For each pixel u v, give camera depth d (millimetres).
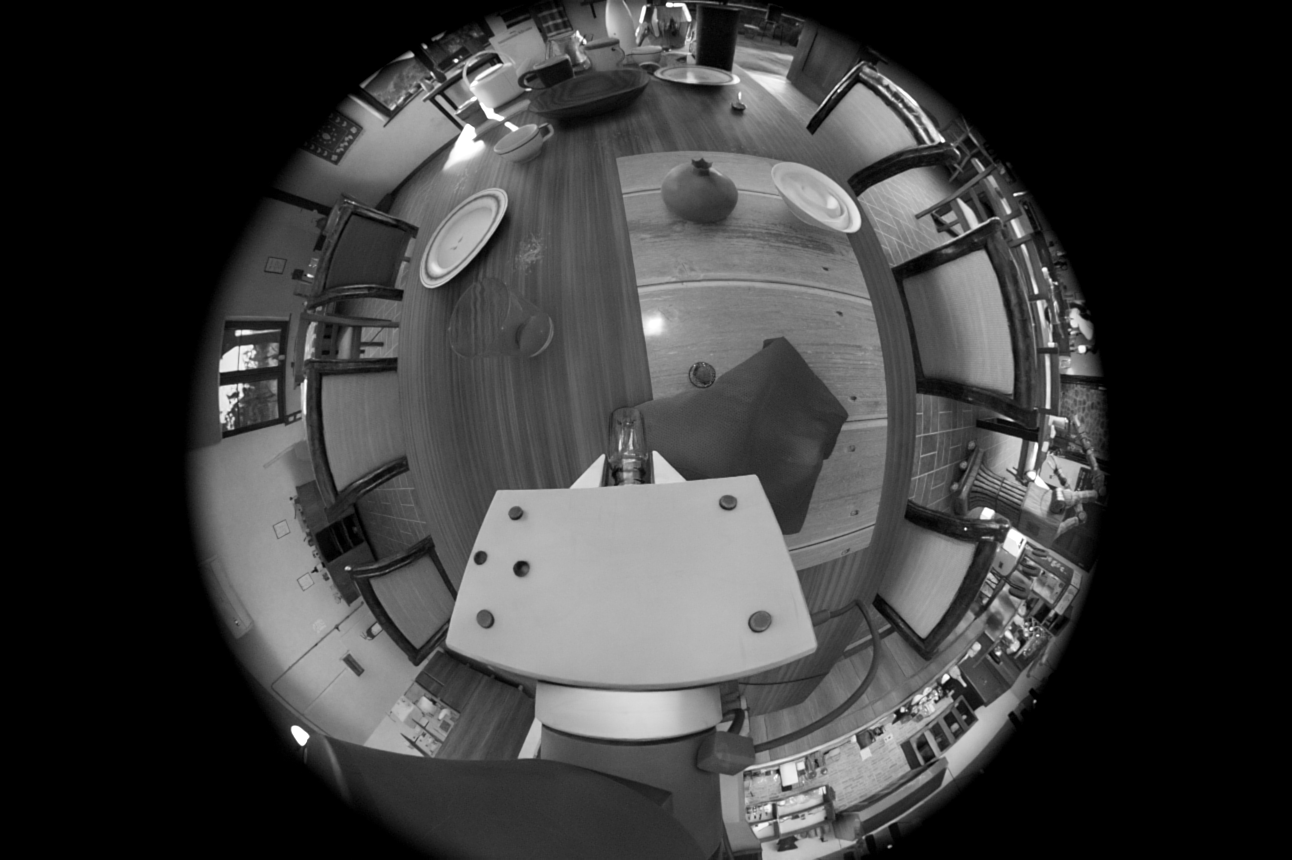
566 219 219
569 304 249
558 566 71
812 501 268
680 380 256
